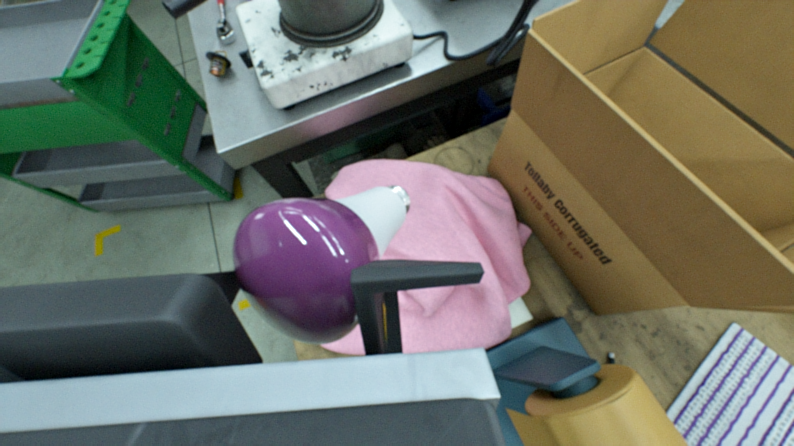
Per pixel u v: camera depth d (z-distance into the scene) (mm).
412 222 399
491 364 358
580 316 390
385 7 425
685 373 356
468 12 499
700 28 327
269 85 389
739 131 328
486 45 446
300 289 108
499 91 1398
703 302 236
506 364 351
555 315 393
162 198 1314
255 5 454
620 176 247
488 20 487
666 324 378
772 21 282
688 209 204
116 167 1077
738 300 206
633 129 211
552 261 422
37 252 1427
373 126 531
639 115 419
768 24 285
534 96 298
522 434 250
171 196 1301
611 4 301
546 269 418
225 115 453
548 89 273
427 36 464
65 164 1212
